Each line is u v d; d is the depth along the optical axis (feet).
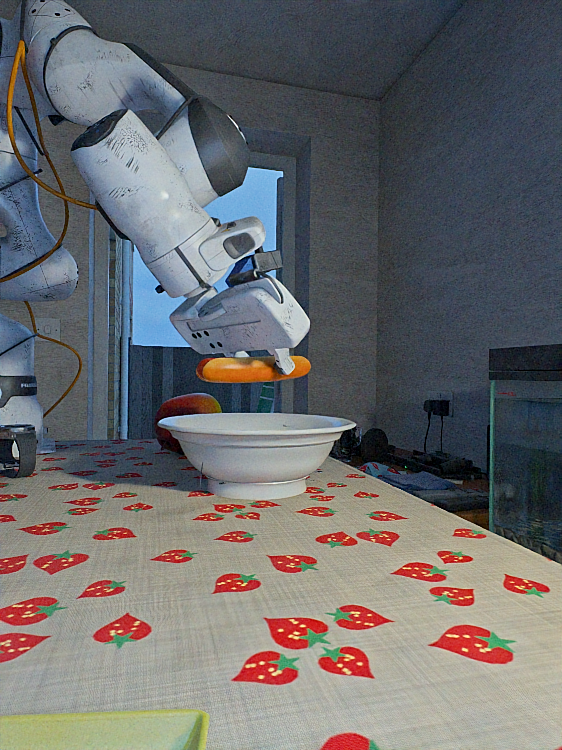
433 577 1.194
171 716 0.610
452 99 5.522
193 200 1.703
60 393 6.096
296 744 0.650
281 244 7.962
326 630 0.940
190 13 5.530
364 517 1.694
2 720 0.599
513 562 1.299
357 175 7.145
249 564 1.262
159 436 2.943
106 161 1.518
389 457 5.289
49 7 2.134
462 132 5.339
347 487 2.147
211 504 1.840
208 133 1.779
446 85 5.636
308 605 1.041
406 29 5.731
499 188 4.771
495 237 4.816
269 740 0.657
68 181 6.111
